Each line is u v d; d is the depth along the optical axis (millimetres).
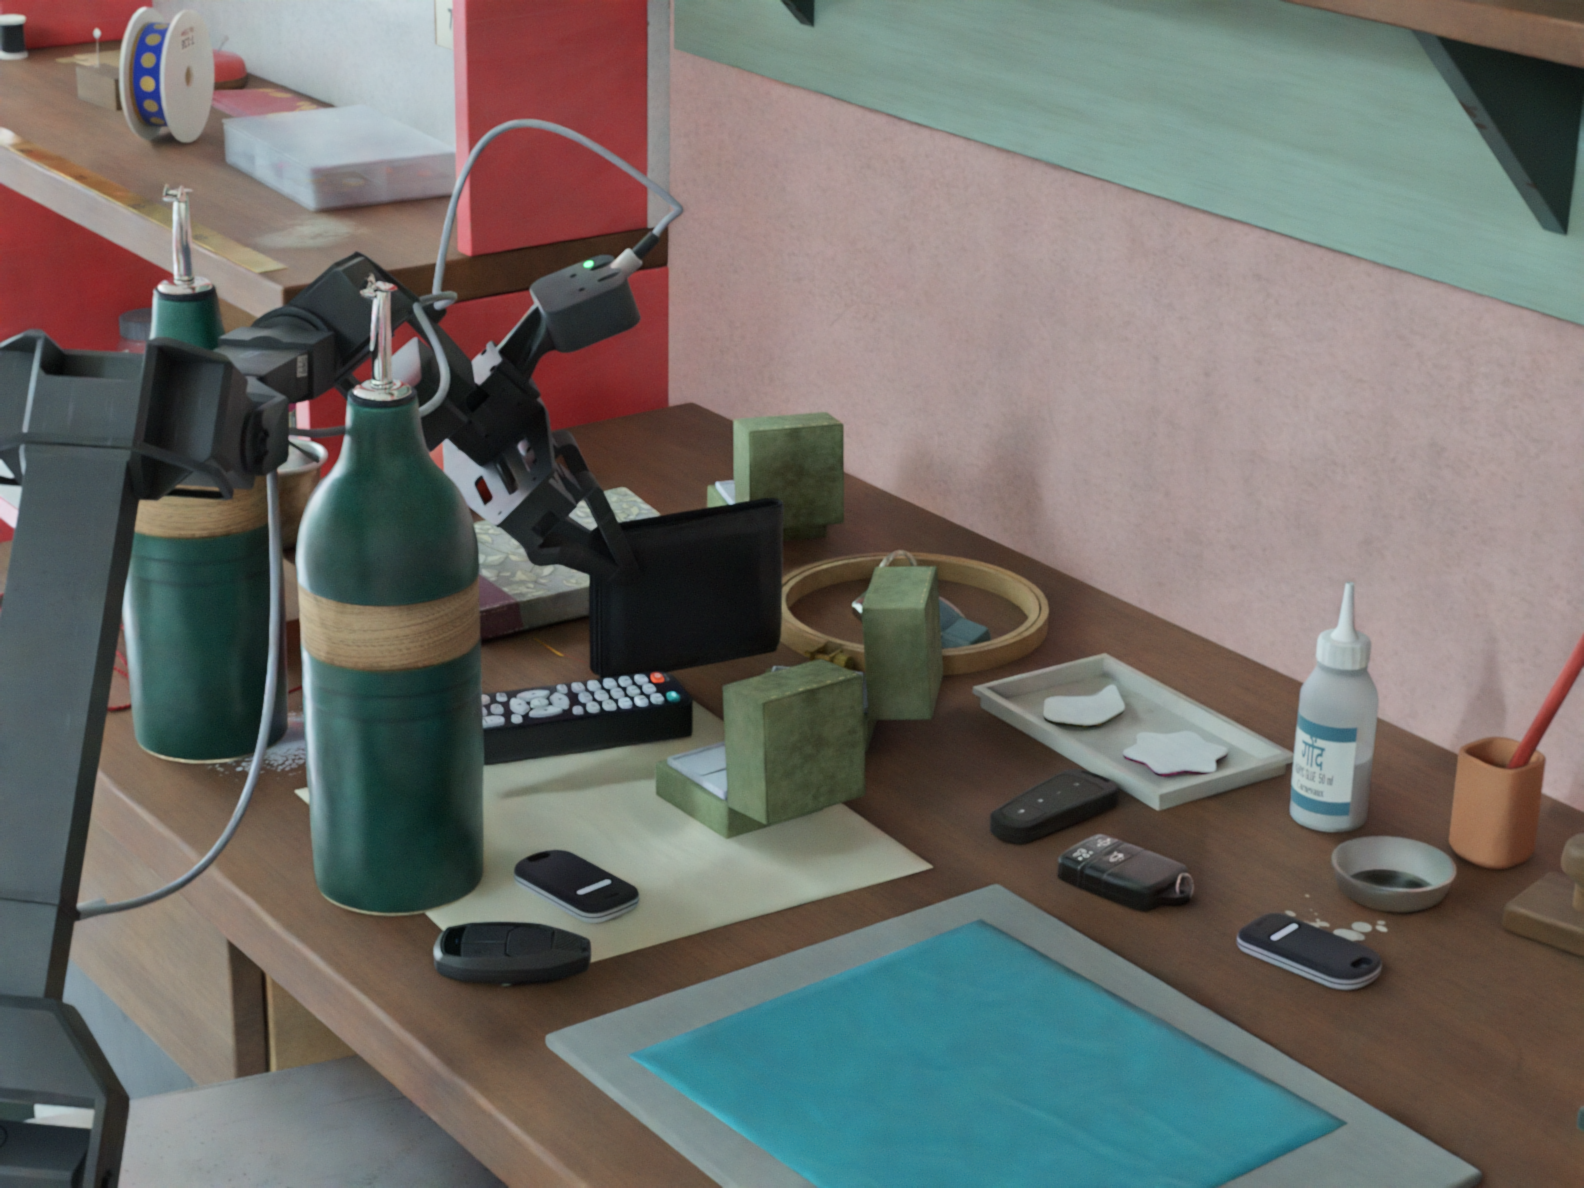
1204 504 1671
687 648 1627
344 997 1301
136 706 1514
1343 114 1500
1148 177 1627
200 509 1456
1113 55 1630
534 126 1500
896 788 1496
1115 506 1734
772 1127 1185
